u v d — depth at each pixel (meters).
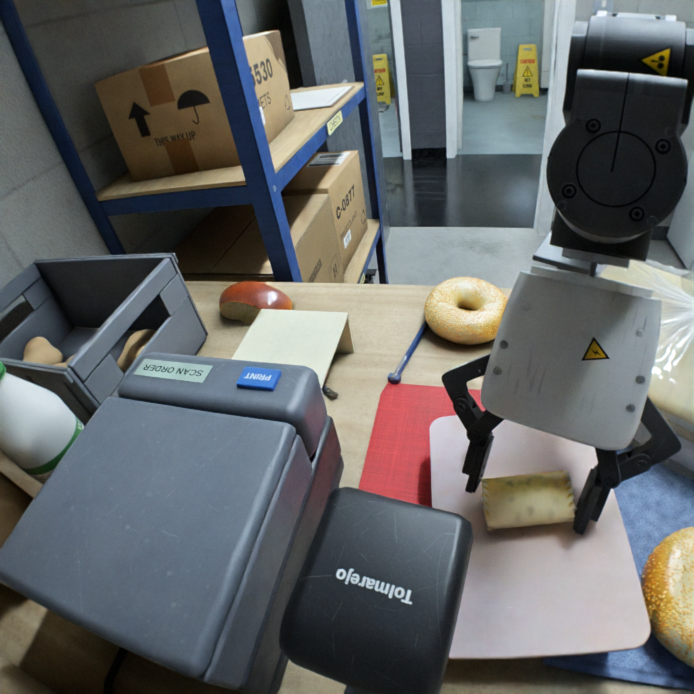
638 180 0.155
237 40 0.474
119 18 0.703
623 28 0.184
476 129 3.922
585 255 0.228
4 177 0.546
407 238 2.485
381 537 0.163
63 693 0.271
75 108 0.651
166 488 0.246
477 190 2.855
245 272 0.762
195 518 0.228
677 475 0.331
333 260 1.040
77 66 0.637
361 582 0.152
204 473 0.251
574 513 0.278
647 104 0.147
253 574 0.221
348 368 0.504
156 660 0.176
